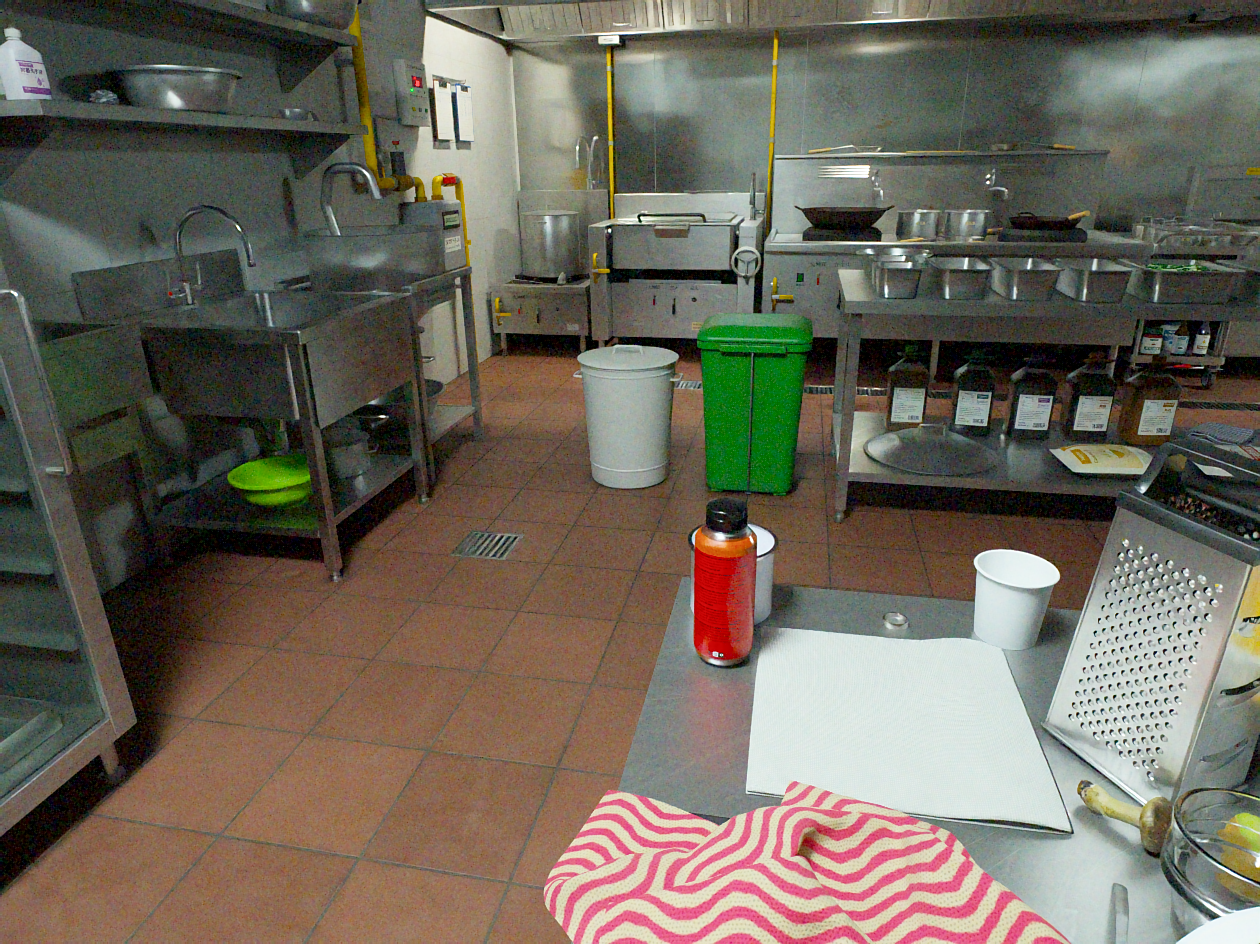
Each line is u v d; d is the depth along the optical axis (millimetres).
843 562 2583
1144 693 542
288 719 1884
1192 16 4640
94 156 2332
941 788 565
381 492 3190
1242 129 4785
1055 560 2577
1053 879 497
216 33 2778
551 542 2748
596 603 2363
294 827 1575
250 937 1351
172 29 2587
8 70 1938
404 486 3246
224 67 2825
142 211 2512
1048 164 4906
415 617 2302
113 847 1534
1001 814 536
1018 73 4907
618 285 5156
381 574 2548
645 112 5406
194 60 2686
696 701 666
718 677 696
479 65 4976
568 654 2119
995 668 687
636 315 5203
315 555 2679
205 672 2064
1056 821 532
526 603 2368
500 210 5458
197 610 2355
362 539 2789
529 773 1706
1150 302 2451
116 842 1546
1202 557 497
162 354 2375
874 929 456
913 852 481
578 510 2999
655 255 4943
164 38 2557
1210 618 496
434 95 4337
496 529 2852
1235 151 4831
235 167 2908
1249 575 474
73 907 1411
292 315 2902
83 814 1614
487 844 1529
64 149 2236
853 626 770
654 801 555
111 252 2408
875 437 3097
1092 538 2722
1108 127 4915
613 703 1924
